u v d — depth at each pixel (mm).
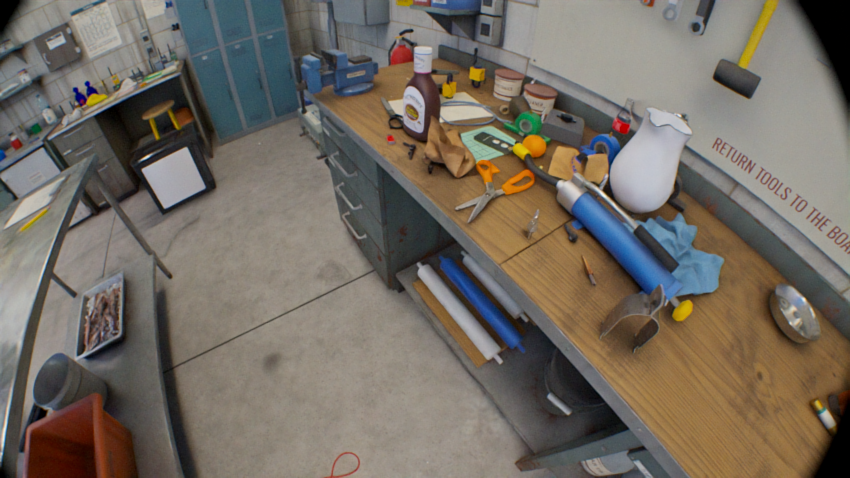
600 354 403
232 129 2574
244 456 995
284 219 1889
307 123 2327
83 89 1705
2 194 1309
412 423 1123
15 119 1391
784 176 412
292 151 2436
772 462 237
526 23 890
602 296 470
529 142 713
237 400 1152
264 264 1653
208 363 1255
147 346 1050
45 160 1467
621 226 494
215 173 2298
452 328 1171
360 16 1485
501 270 518
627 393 358
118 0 1461
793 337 346
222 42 1990
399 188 1040
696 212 621
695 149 604
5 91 1154
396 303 1493
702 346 388
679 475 280
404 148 761
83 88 1700
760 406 298
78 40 1439
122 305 1142
